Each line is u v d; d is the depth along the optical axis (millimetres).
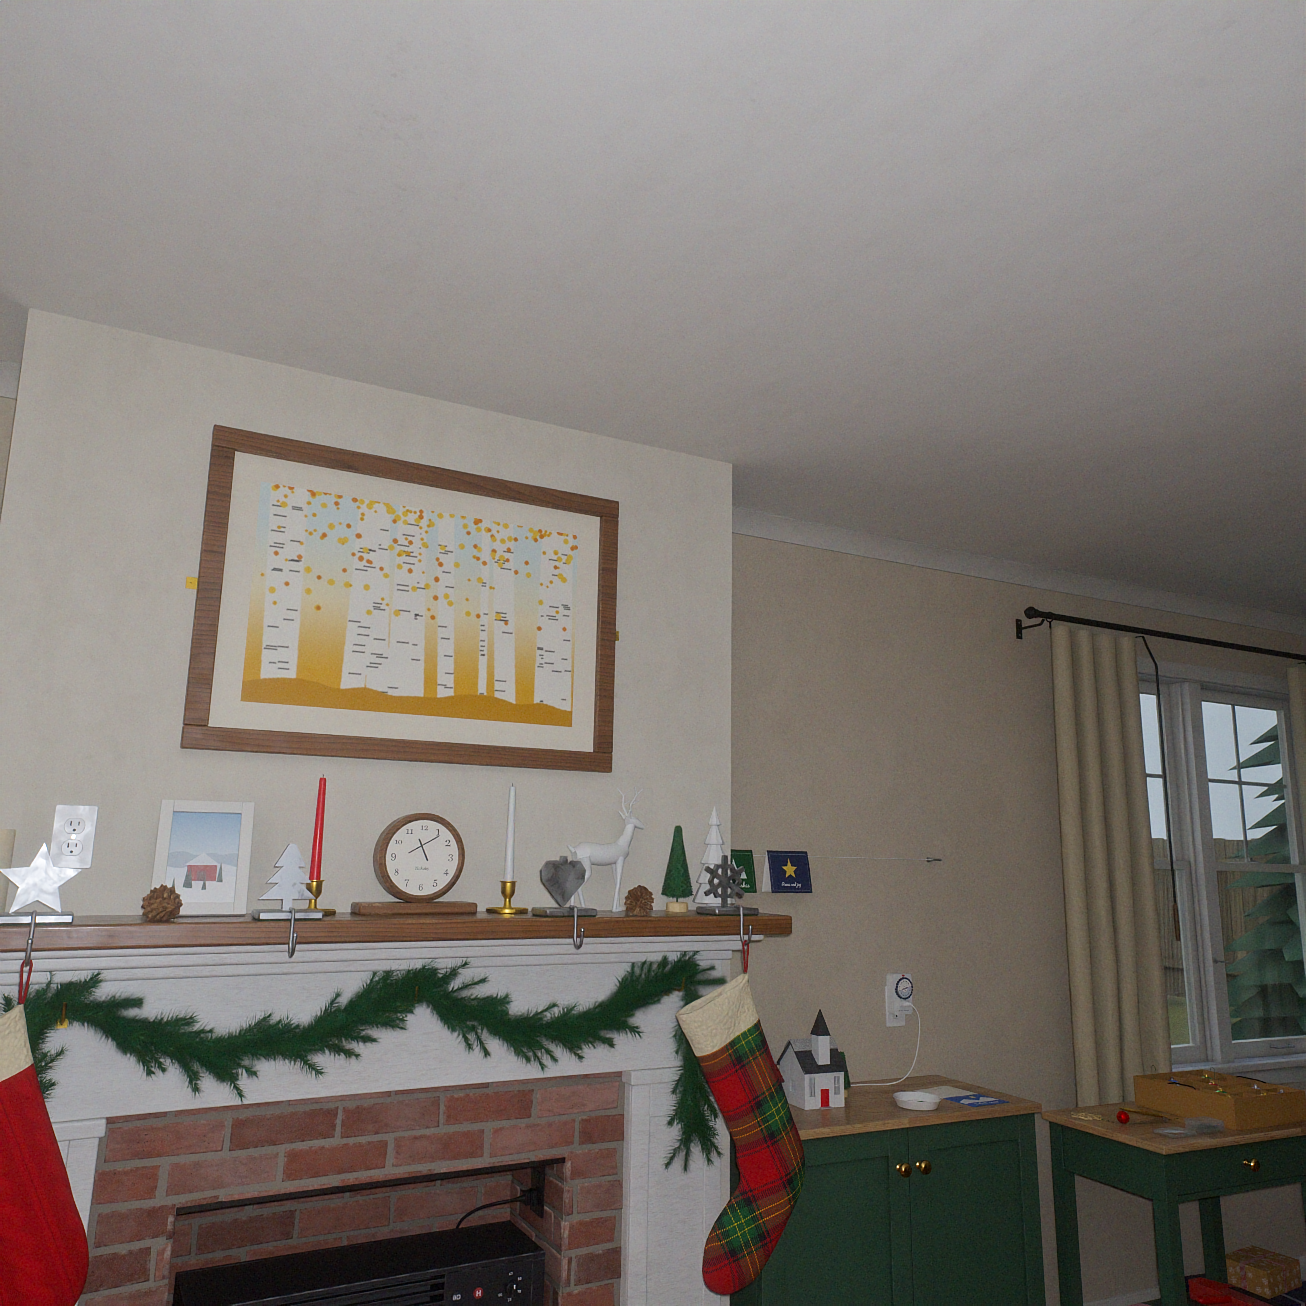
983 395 2371
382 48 1390
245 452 2210
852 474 2867
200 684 2086
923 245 1801
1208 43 1361
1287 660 4383
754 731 3123
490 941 2127
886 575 3458
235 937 1831
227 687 2124
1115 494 2987
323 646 2223
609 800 2485
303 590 2222
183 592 2126
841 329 2087
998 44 1364
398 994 2107
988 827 3487
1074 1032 3370
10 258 1910
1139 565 3685
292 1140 2050
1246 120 1498
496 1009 2179
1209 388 2322
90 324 2128
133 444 2128
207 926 1814
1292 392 2337
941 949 3315
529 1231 2416
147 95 1490
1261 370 2236
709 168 1611
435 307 2036
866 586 3412
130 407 2136
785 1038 3005
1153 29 1339
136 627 2076
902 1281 2601
